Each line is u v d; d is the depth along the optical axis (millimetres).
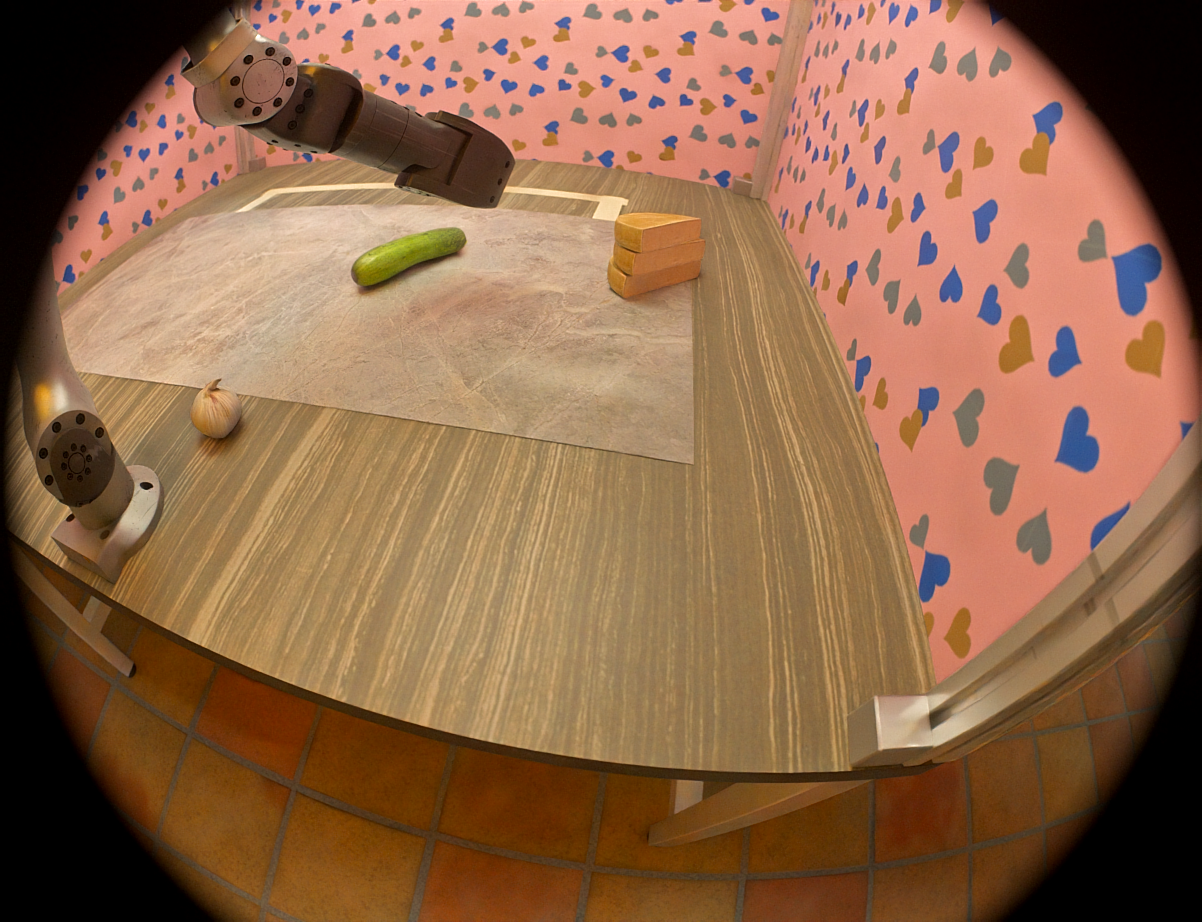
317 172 969
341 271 596
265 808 747
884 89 447
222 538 311
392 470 379
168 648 925
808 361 559
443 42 844
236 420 376
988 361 301
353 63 865
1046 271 232
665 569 349
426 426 416
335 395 428
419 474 380
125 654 870
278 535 323
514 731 261
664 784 940
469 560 335
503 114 979
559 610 318
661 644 310
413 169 412
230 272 591
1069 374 216
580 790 915
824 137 669
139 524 287
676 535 370
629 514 378
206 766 764
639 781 940
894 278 455
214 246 662
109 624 905
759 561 362
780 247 817
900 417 428
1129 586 129
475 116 983
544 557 344
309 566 311
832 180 637
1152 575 117
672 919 728
